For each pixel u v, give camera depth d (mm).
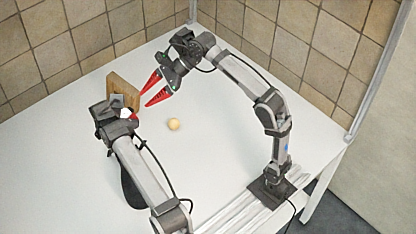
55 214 1328
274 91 1120
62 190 1396
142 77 1797
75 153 1509
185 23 2072
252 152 1528
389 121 1705
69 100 1698
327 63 1498
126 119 1147
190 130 1596
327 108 1633
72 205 1356
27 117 1628
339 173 2206
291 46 1613
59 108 1666
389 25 1171
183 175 1455
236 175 1458
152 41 1973
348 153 2056
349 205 2278
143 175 901
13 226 1282
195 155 1515
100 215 1335
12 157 1485
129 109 1269
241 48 1901
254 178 1449
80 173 1448
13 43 1419
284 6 1519
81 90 1739
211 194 1403
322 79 1567
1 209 1325
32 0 1366
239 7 1745
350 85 1457
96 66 1825
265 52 1772
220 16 1895
